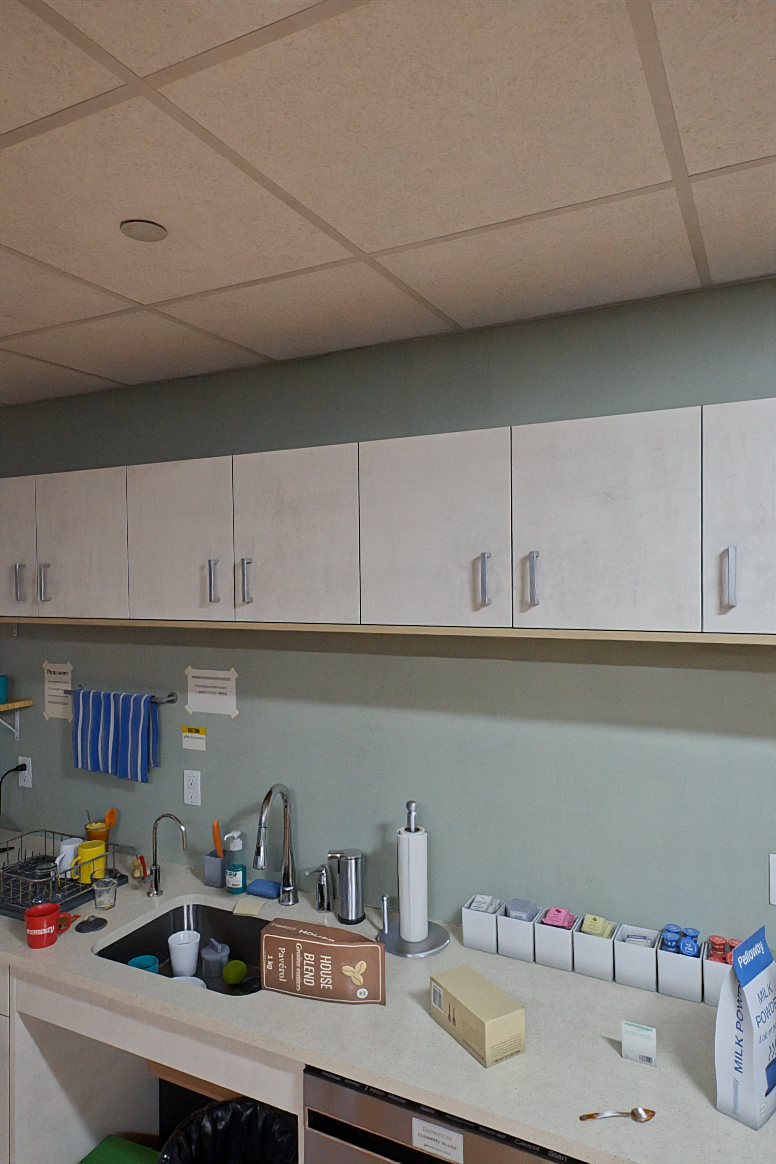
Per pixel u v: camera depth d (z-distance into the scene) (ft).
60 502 7.470
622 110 3.556
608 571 5.062
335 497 6.025
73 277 5.420
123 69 3.229
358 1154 4.985
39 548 7.624
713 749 5.856
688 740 5.937
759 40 3.124
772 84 3.402
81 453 8.946
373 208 4.447
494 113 3.558
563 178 4.146
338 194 4.281
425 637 6.954
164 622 6.860
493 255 5.120
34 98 3.430
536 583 5.289
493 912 6.451
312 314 6.227
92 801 8.991
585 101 3.483
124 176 4.079
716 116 3.623
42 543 7.602
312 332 6.687
